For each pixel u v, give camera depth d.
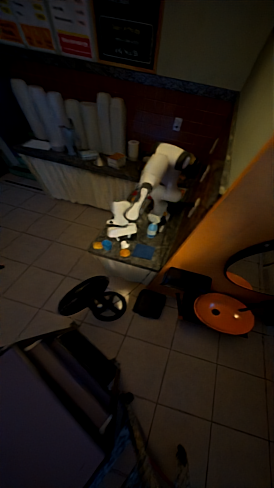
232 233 0.470
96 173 1.897
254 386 1.479
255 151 0.323
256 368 1.564
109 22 1.115
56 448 0.535
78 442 0.547
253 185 0.314
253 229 0.429
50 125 1.794
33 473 0.501
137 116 1.599
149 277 1.445
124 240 1.198
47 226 2.313
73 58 1.329
